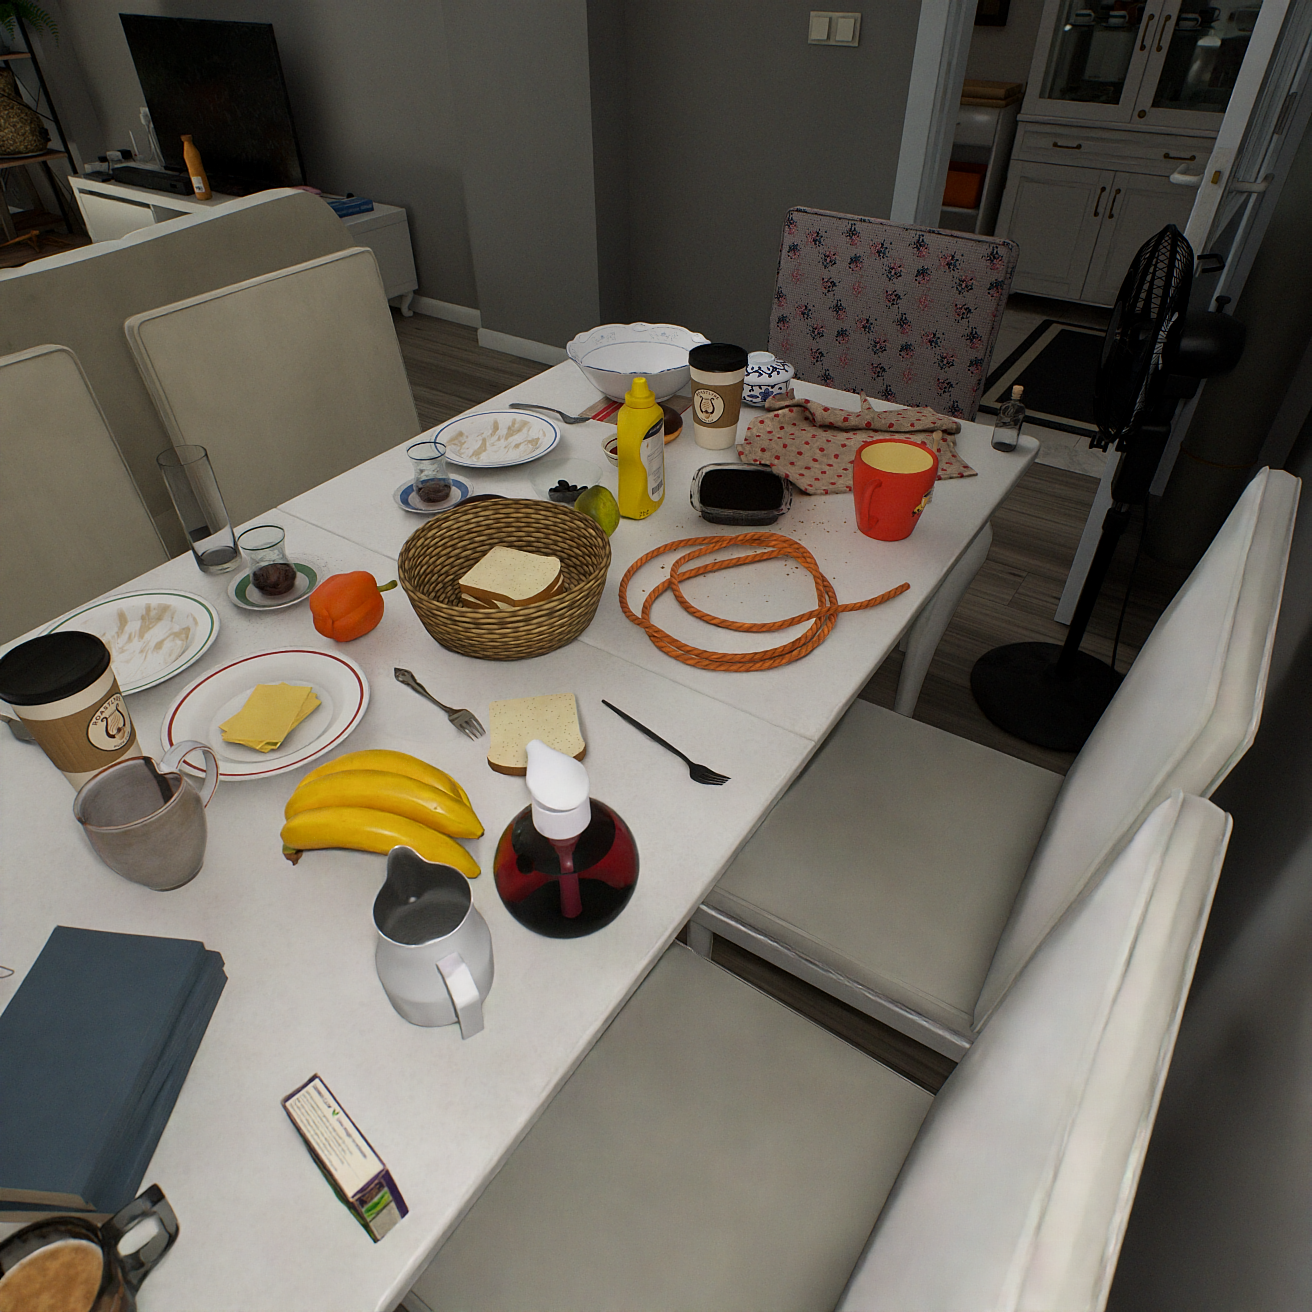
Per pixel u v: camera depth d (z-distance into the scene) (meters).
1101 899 0.619
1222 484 2.380
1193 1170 0.617
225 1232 0.593
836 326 1.892
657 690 1.009
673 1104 0.943
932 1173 0.655
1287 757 0.867
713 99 3.024
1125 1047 0.471
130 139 4.832
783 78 2.865
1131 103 3.579
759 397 1.557
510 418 1.523
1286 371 2.191
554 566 1.120
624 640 1.080
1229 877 0.902
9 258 4.726
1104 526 1.843
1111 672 1.975
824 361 1.939
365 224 3.806
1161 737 0.750
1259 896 0.751
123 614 1.104
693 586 1.167
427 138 3.716
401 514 1.312
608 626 1.102
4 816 0.871
